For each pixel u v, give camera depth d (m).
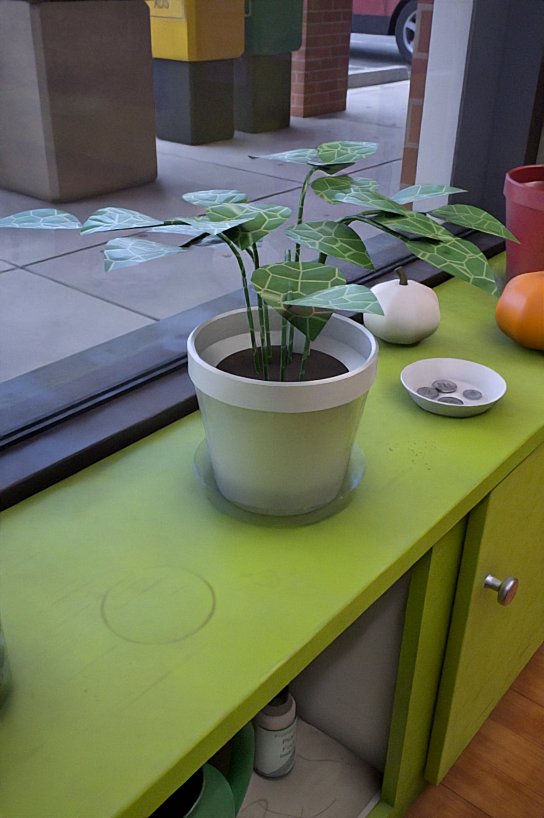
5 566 0.551
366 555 0.569
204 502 0.621
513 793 0.963
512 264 1.002
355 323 0.618
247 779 0.822
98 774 0.412
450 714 0.869
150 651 0.486
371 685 0.883
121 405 0.728
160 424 0.726
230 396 0.541
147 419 0.710
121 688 0.461
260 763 0.906
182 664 0.478
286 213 0.490
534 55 1.096
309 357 0.625
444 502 0.628
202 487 0.638
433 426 0.731
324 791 0.906
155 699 0.455
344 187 0.575
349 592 0.536
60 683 0.463
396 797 0.884
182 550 0.570
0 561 0.555
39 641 0.491
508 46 1.113
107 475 0.650
